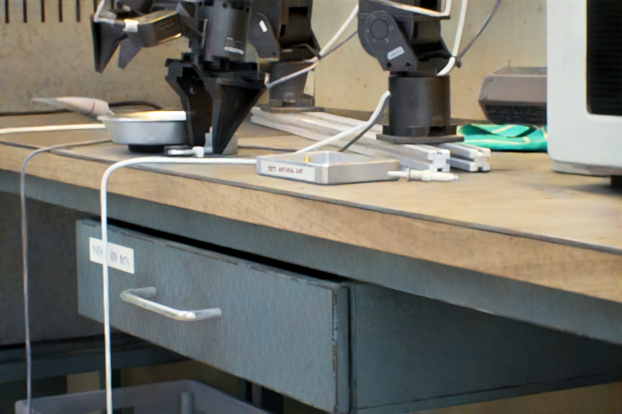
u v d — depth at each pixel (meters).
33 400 2.601
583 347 1.535
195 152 1.756
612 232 1.132
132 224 1.945
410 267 1.331
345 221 1.359
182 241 1.966
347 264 1.417
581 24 1.384
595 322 1.133
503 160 1.690
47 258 2.787
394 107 1.658
